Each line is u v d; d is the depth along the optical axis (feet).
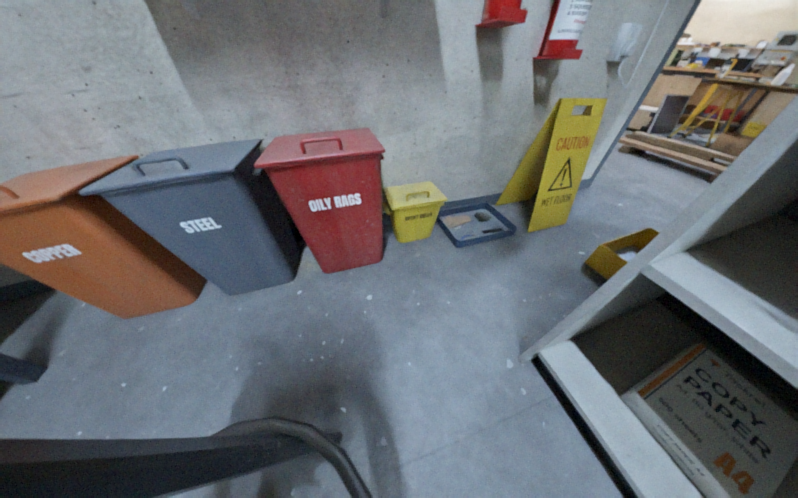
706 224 0.786
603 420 1.338
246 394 1.751
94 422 1.549
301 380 1.840
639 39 2.718
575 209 4.008
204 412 1.644
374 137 2.095
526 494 1.293
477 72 2.478
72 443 0.316
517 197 4.091
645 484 1.092
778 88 5.829
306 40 1.867
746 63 9.083
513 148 3.400
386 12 1.838
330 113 2.331
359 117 2.447
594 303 1.163
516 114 3.003
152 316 2.318
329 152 1.738
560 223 3.576
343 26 1.876
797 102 0.464
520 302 2.432
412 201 2.732
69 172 1.633
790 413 1.263
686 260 0.923
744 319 0.685
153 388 1.763
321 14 1.778
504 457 1.439
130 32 1.482
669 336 1.755
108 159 1.859
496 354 1.993
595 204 4.158
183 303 2.376
